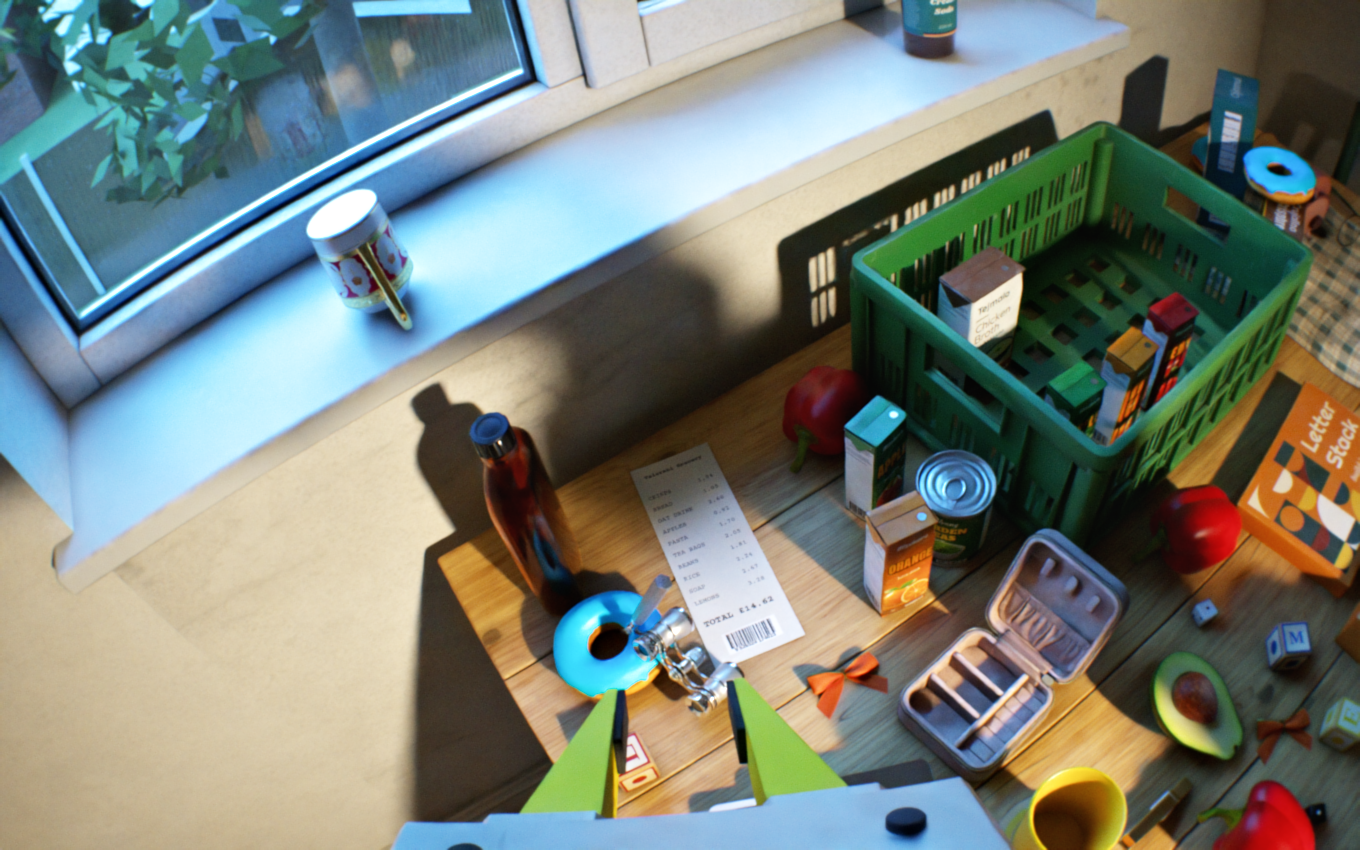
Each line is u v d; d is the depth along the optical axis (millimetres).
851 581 780
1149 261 949
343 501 779
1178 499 707
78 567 593
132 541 615
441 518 866
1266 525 717
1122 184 922
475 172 837
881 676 719
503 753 1233
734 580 796
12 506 561
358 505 793
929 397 807
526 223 769
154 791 860
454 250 760
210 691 821
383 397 686
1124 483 704
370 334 705
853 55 896
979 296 775
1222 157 928
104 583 663
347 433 736
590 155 825
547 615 797
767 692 725
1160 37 1022
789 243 895
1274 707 629
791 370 944
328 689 929
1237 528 689
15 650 632
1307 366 853
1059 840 589
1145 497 786
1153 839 585
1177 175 841
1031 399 665
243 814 985
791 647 748
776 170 772
